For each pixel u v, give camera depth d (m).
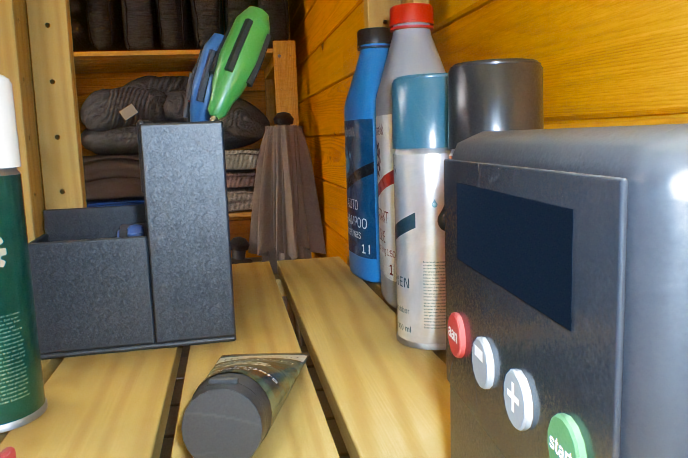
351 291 0.619
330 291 0.622
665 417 0.119
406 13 0.528
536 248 0.160
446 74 0.419
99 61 1.962
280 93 1.932
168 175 0.451
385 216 0.548
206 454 0.279
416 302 0.442
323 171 1.780
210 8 1.874
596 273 0.131
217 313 0.471
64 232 0.682
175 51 1.881
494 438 0.201
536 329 0.164
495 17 0.610
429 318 0.440
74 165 0.737
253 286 0.656
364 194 0.640
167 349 0.463
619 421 0.126
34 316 0.355
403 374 0.398
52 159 0.731
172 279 0.461
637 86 0.406
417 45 0.526
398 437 0.315
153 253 0.455
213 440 0.279
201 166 0.455
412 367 0.410
